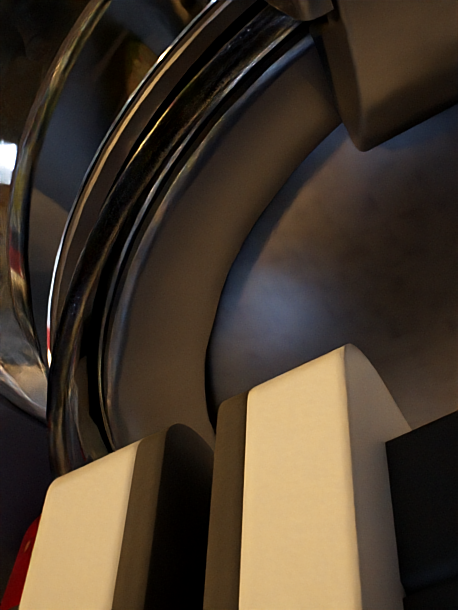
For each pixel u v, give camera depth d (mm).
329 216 131
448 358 137
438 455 67
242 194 128
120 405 138
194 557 69
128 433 141
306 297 134
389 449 69
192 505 71
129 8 132
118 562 65
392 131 125
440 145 129
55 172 136
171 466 71
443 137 129
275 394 70
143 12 130
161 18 128
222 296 136
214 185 127
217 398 143
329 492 61
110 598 63
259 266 134
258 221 132
